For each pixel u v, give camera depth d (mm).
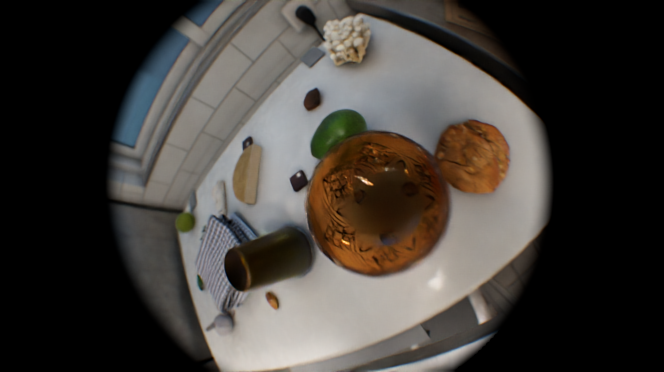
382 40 327
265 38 445
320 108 363
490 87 213
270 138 418
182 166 612
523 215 168
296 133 380
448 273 202
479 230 195
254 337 326
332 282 275
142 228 536
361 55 319
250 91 556
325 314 268
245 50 444
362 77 330
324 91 369
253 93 567
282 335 295
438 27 275
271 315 317
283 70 557
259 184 403
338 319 256
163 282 488
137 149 534
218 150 661
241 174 397
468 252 196
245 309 353
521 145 181
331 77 369
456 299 189
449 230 214
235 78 494
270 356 297
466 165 197
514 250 165
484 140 193
